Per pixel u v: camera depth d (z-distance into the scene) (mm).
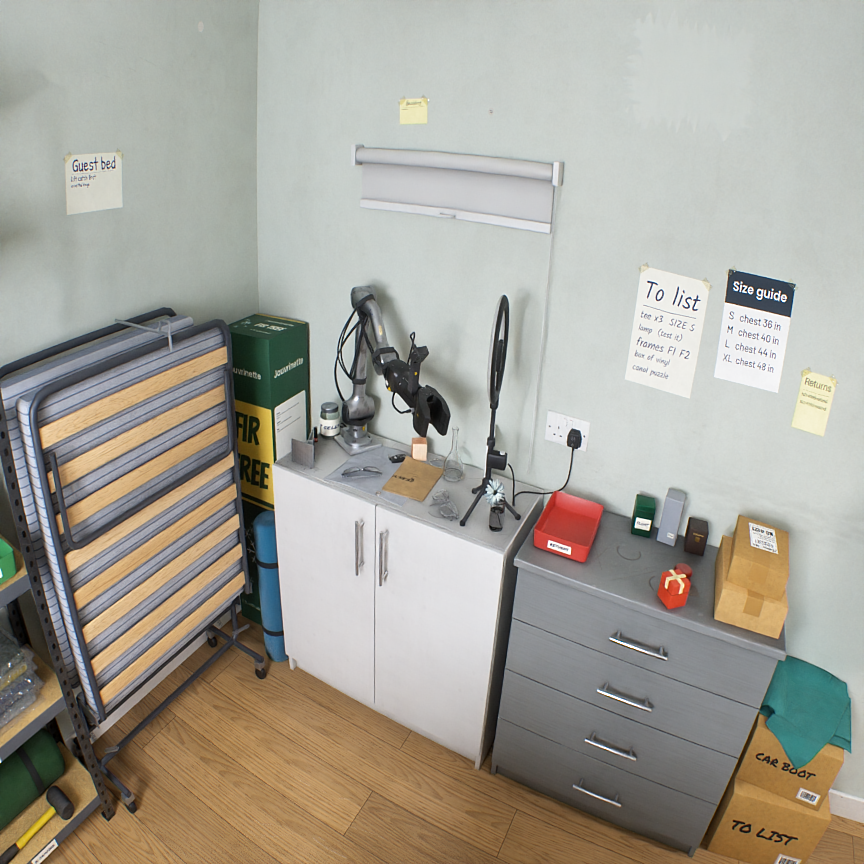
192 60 1756
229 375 1834
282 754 2003
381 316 1899
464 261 1892
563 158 1641
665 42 1399
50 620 1385
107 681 1585
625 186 1582
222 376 1832
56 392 1295
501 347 1644
